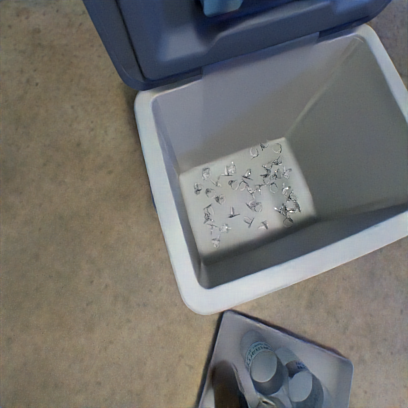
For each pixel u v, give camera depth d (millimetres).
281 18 228
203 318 499
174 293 507
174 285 511
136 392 467
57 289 501
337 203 437
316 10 233
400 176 301
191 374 477
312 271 236
